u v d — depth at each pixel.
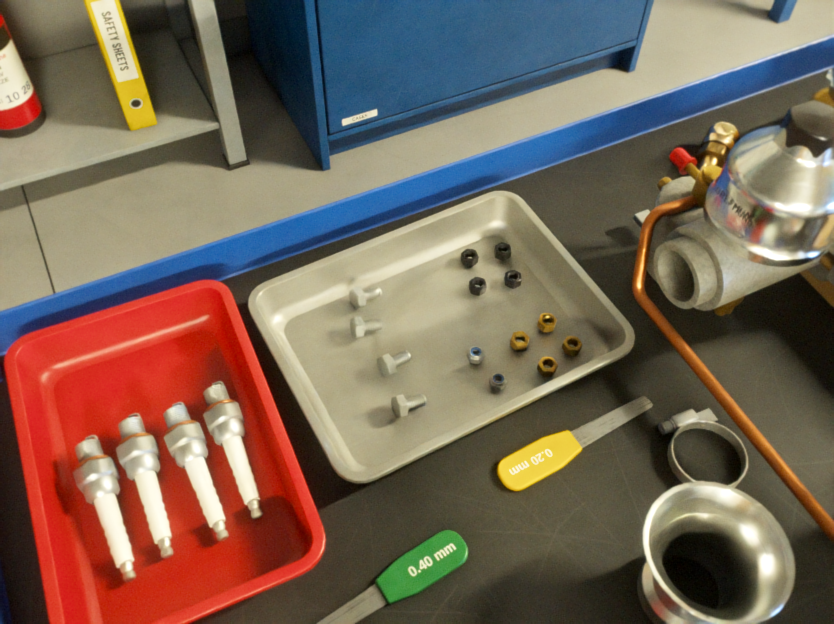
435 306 0.566
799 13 2.214
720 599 0.442
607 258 0.597
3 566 0.458
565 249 0.564
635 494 0.489
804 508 0.486
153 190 1.793
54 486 0.474
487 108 1.972
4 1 1.741
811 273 0.528
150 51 1.867
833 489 0.494
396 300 0.569
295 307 0.560
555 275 0.574
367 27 1.602
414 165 1.854
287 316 0.558
